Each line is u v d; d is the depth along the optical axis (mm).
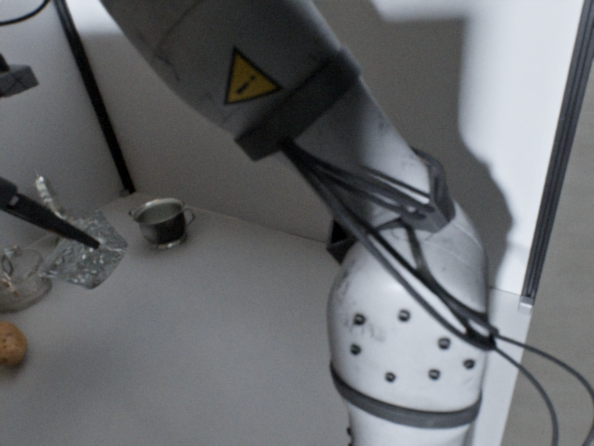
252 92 204
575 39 437
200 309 701
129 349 640
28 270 739
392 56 571
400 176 253
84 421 539
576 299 1617
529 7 461
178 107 872
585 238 1936
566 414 1232
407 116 602
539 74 487
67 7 904
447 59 534
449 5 503
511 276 638
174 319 687
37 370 624
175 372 592
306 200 800
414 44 548
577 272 1746
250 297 713
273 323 653
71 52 949
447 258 219
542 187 548
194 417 526
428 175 251
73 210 1027
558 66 473
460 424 248
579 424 1202
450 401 239
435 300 203
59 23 915
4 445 523
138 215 875
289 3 194
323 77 208
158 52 197
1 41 833
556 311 1576
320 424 499
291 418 510
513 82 506
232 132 239
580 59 446
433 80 557
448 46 526
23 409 566
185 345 634
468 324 207
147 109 934
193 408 538
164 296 741
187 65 194
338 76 211
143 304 729
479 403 243
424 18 525
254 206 895
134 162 1075
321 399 528
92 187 1056
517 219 588
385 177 255
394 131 248
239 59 191
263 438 492
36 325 713
